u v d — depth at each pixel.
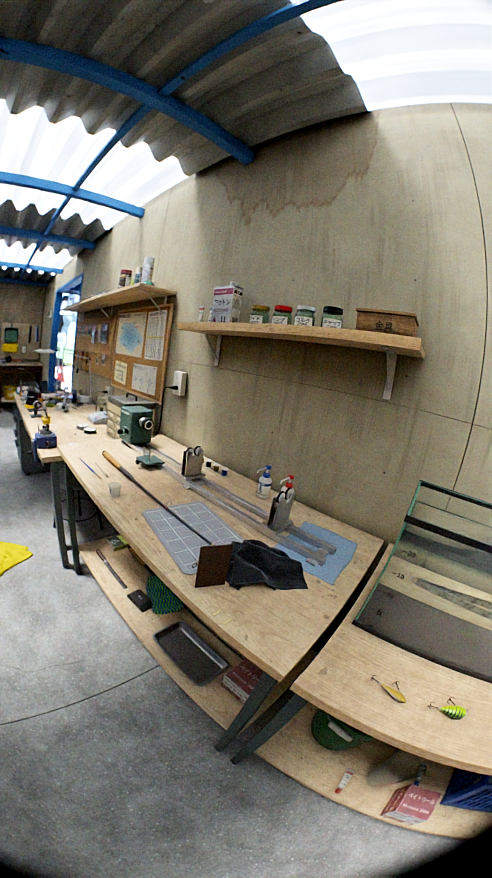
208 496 0.950
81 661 0.828
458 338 0.585
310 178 0.857
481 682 0.192
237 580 0.566
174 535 0.725
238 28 0.339
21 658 0.729
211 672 0.755
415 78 0.326
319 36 0.310
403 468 0.727
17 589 1.103
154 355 1.656
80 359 2.688
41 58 0.314
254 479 1.164
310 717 0.548
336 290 0.860
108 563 1.266
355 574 0.602
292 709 0.336
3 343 4.156
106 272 2.262
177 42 0.384
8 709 0.469
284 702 0.739
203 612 0.478
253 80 0.591
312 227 0.891
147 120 0.830
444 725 0.148
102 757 0.419
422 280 0.642
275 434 1.081
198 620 1.007
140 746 0.502
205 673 0.749
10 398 4.219
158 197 1.646
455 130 0.389
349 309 0.834
